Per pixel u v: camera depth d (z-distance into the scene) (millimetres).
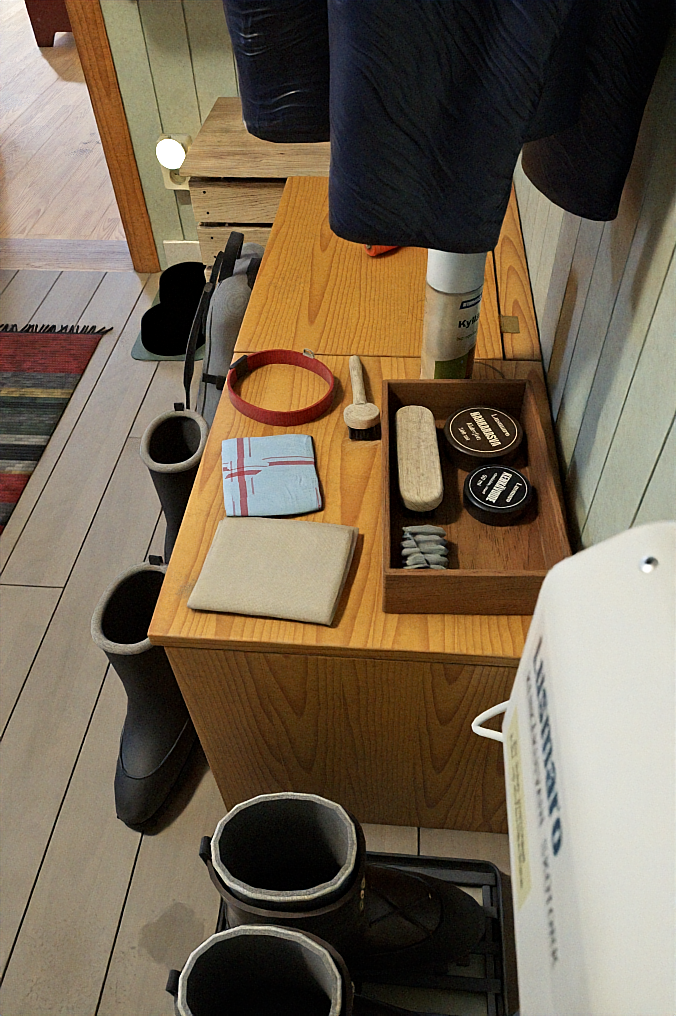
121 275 2002
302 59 530
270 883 816
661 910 184
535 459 782
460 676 698
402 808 954
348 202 509
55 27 3337
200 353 1745
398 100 464
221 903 945
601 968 188
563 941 220
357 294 1079
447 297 806
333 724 794
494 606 684
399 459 776
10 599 1275
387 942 796
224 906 836
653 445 530
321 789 930
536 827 269
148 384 1674
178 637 689
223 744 854
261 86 548
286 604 692
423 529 718
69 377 1691
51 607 1262
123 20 1578
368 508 791
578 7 471
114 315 1870
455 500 788
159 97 1687
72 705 1136
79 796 1040
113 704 1135
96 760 1075
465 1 441
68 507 1420
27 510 1417
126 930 924
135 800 966
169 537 1220
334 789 926
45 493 1447
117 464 1498
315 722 794
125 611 988
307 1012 735
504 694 717
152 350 1745
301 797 691
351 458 844
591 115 552
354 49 441
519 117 469
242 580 711
